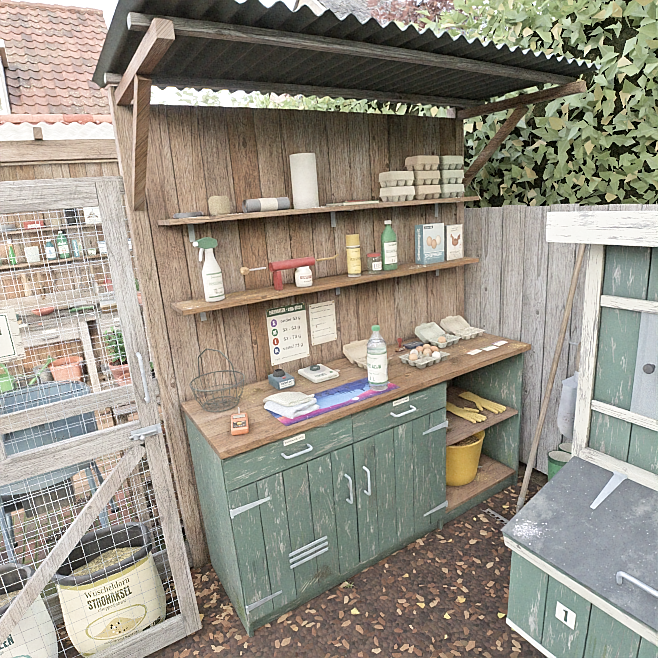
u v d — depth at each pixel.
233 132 1.897
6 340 1.277
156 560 2.088
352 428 1.860
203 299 1.915
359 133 2.222
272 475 1.696
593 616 1.027
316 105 4.490
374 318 2.485
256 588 1.749
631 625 0.933
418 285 2.614
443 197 2.412
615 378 1.232
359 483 1.938
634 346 1.172
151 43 1.094
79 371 4.074
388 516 2.074
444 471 2.228
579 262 2.161
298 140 2.059
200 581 2.111
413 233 2.523
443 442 2.182
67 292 4.318
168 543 1.672
